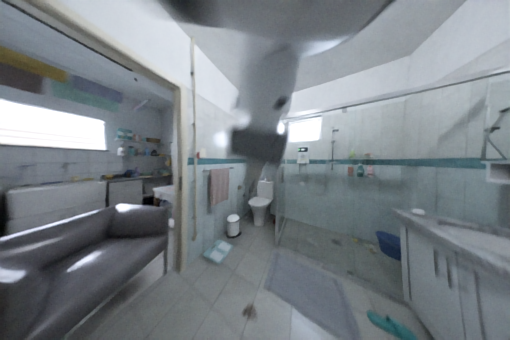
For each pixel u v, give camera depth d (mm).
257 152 180
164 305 956
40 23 1268
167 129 2891
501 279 495
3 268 607
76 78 1276
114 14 811
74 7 692
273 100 135
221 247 1493
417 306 864
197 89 1355
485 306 574
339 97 1863
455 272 645
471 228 760
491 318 564
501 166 776
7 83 1128
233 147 195
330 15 68
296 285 1083
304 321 868
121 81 2000
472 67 996
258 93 133
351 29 76
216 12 68
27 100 1711
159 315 902
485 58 942
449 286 632
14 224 1411
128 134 2413
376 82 1664
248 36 124
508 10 893
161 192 1804
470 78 862
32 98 1735
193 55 1258
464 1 1098
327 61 1549
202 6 64
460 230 777
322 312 914
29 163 1711
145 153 2624
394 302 1018
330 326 846
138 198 2241
